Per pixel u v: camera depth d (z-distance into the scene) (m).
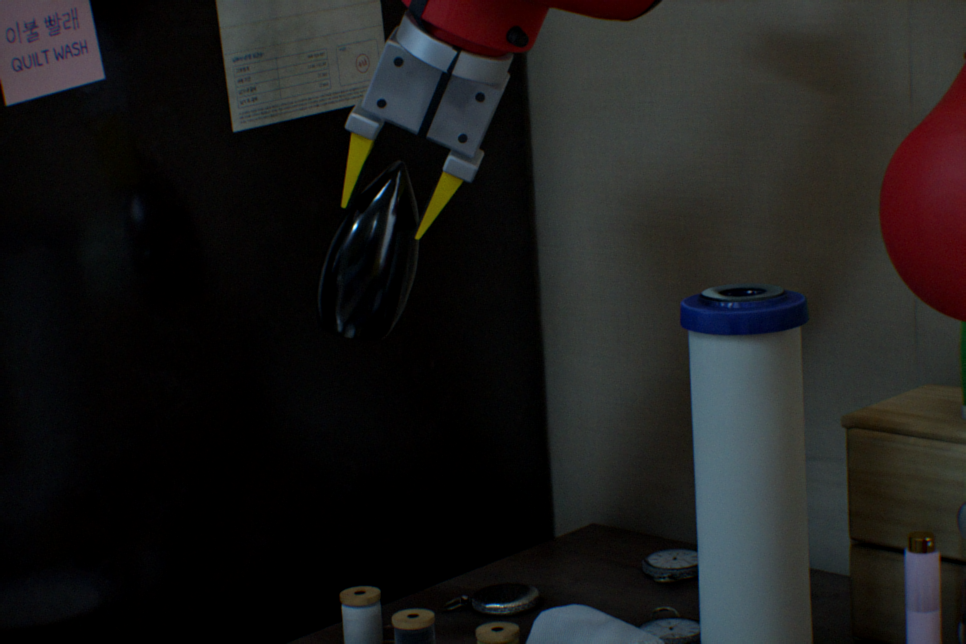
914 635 1.222
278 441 1.427
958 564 1.245
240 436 1.401
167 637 1.371
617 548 1.538
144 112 1.318
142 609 1.354
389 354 1.497
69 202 1.282
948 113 0.868
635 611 1.399
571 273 1.589
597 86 1.536
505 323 1.585
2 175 1.245
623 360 1.569
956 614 1.248
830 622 1.354
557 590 1.452
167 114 1.331
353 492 1.484
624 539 1.558
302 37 1.408
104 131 1.296
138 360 1.332
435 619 1.408
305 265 1.430
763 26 1.421
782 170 1.433
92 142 1.291
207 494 1.385
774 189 1.441
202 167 1.356
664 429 1.553
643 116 1.510
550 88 1.568
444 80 1.223
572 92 1.554
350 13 1.438
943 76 1.331
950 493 1.234
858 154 1.387
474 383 1.566
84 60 1.280
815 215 1.421
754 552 1.197
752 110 1.441
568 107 1.559
